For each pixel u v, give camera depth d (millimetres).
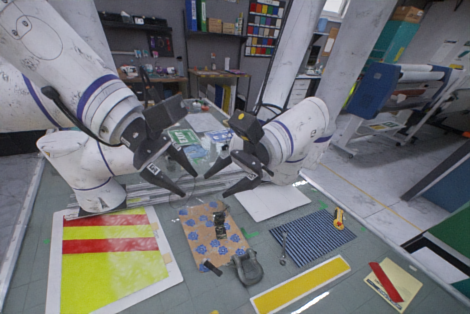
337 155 3359
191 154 1189
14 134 2386
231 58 3412
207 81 3486
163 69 2919
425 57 4875
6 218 1800
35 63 215
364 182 2791
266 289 625
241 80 3786
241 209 889
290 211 907
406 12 4008
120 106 256
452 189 2356
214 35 3053
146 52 2732
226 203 910
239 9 2955
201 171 1088
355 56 504
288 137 363
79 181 642
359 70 541
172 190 332
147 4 2487
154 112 246
